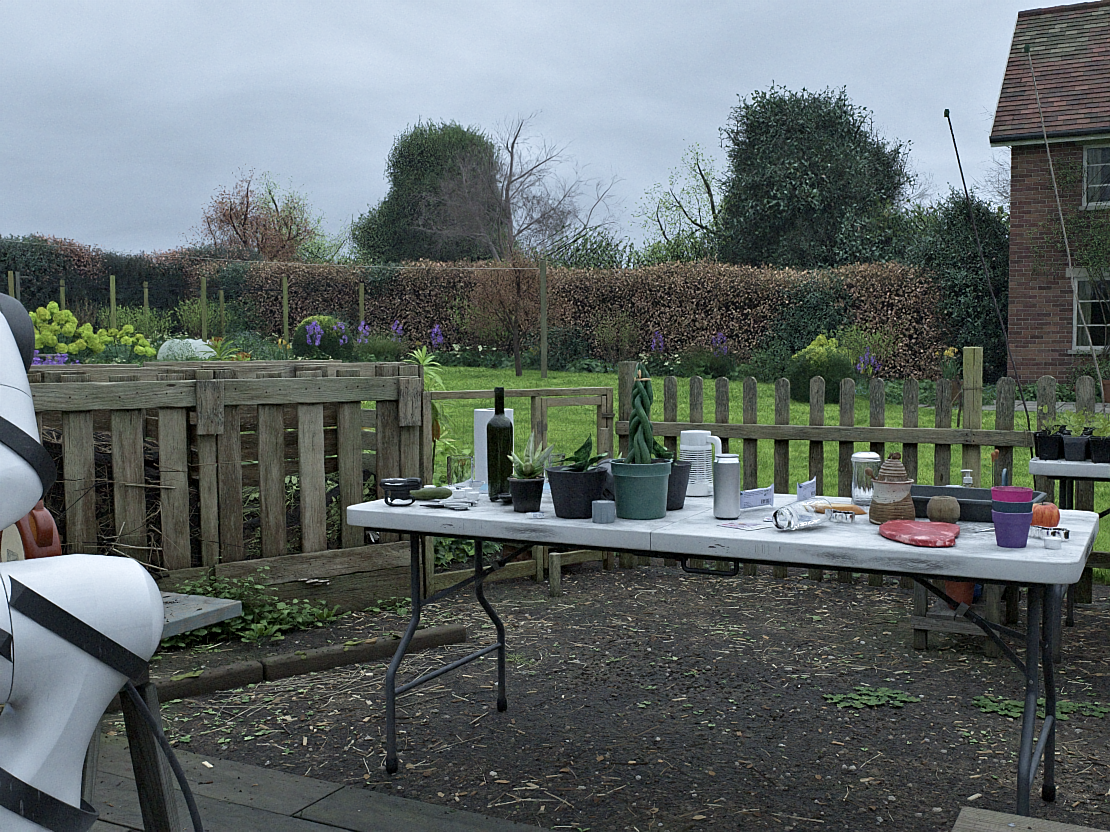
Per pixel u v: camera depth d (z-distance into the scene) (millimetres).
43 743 899
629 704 3816
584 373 23121
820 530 2721
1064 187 19190
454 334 25893
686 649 4465
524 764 3280
